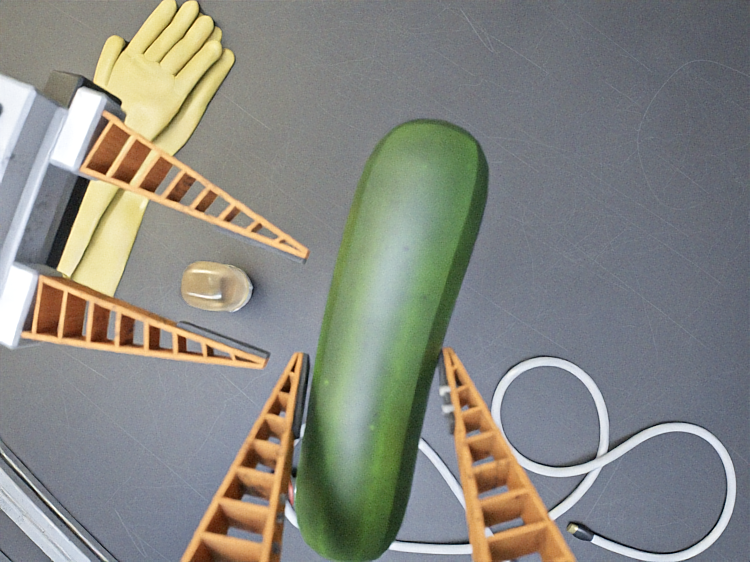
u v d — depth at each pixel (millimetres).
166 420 474
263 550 114
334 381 159
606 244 464
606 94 471
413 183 151
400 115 478
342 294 161
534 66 475
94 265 479
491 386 462
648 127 468
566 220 467
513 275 466
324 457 155
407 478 161
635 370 457
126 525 470
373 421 155
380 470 154
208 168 484
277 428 150
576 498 446
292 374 164
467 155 153
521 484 129
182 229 482
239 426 470
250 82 486
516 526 455
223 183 482
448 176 150
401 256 153
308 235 476
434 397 464
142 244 483
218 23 491
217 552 121
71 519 467
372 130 479
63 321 160
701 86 467
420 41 481
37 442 478
